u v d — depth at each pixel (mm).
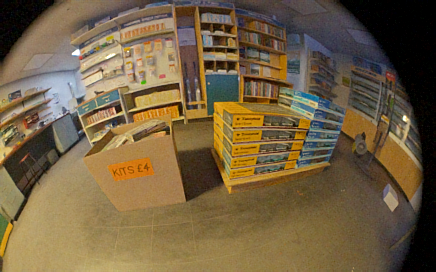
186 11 779
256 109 579
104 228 640
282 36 993
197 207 744
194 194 824
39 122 1256
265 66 1605
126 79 1551
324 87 1604
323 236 453
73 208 759
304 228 531
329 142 628
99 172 526
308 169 735
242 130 531
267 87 1625
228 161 682
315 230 499
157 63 1469
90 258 472
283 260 436
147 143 497
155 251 547
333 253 351
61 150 1819
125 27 857
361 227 350
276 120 502
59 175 1224
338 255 325
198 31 1033
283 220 602
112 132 770
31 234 447
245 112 519
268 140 576
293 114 552
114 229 640
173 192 708
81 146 2005
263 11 737
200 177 945
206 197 797
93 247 530
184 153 1227
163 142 510
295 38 1170
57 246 468
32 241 398
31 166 1050
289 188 773
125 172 560
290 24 835
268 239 539
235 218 663
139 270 465
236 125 512
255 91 1674
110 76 1359
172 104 1976
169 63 1504
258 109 581
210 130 1640
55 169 1419
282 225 581
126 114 1642
